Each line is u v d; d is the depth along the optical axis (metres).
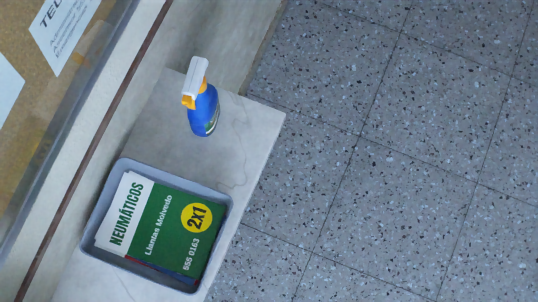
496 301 2.158
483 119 2.338
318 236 2.217
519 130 2.328
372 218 2.235
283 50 2.405
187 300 1.334
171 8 1.376
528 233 2.224
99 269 1.349
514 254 2.203
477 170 2.285
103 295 1.334
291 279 2.176
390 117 2.337
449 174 2.280
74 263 1.352
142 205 1.378
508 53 2.413
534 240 2.217
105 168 1.365
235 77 2.157
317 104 2.348
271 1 2.228
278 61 2.393
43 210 1.154
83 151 1.231
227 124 1.440
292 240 2.212
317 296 2.161
